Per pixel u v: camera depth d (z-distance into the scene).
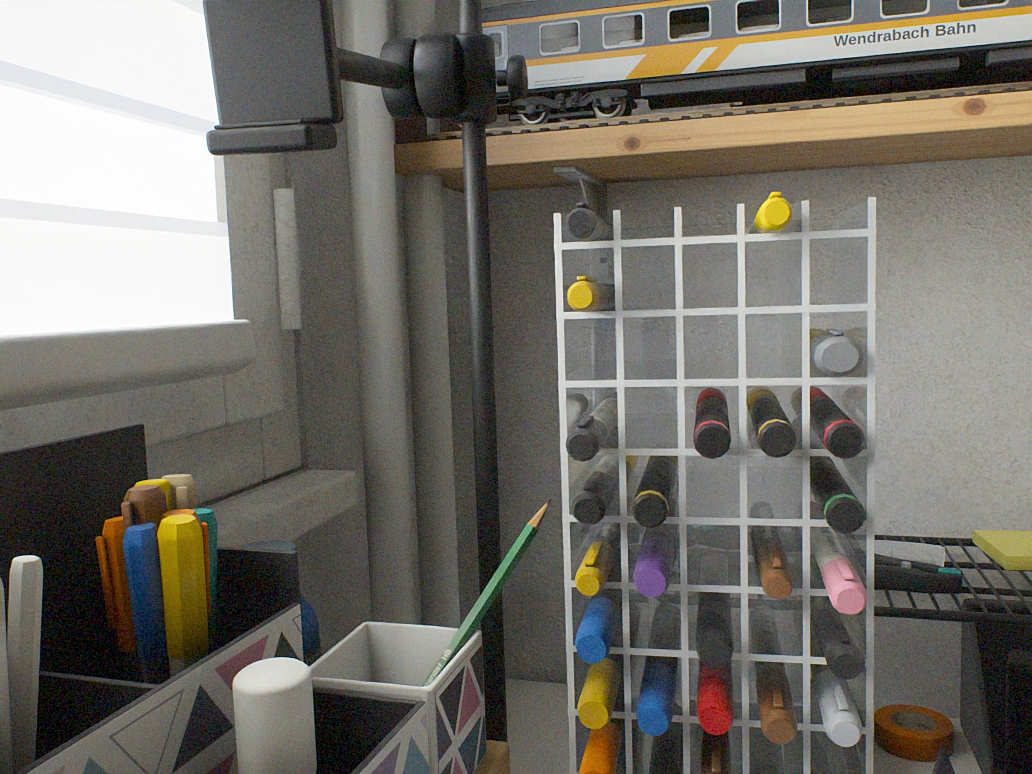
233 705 0.316
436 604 0.755
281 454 0.630
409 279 0.735
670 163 0.705
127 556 0.317
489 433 0.566
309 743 0.294
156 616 0.320
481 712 0.427
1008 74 0.632
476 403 0.564
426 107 0.529
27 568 0.257
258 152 0.350
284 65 0.358
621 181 0.810
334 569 0.695
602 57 0.658
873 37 0.607
